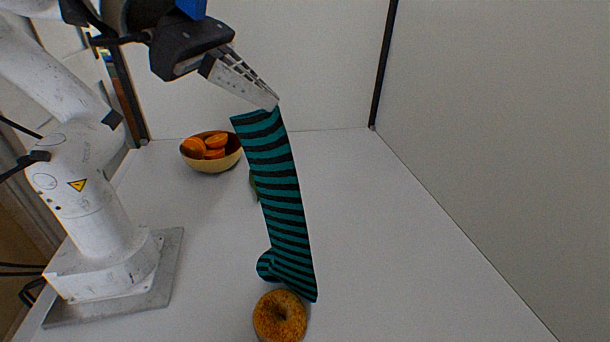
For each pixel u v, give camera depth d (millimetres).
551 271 470
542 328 484
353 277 550
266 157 368
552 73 441
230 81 296
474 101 599
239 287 520
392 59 920
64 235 1302
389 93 960
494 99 550
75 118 420
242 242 608
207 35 286
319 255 589
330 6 839
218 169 778
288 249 444
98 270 439
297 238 419
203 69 288
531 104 478
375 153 953
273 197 403
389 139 990
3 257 1142
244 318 474
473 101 602
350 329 467
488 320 491
